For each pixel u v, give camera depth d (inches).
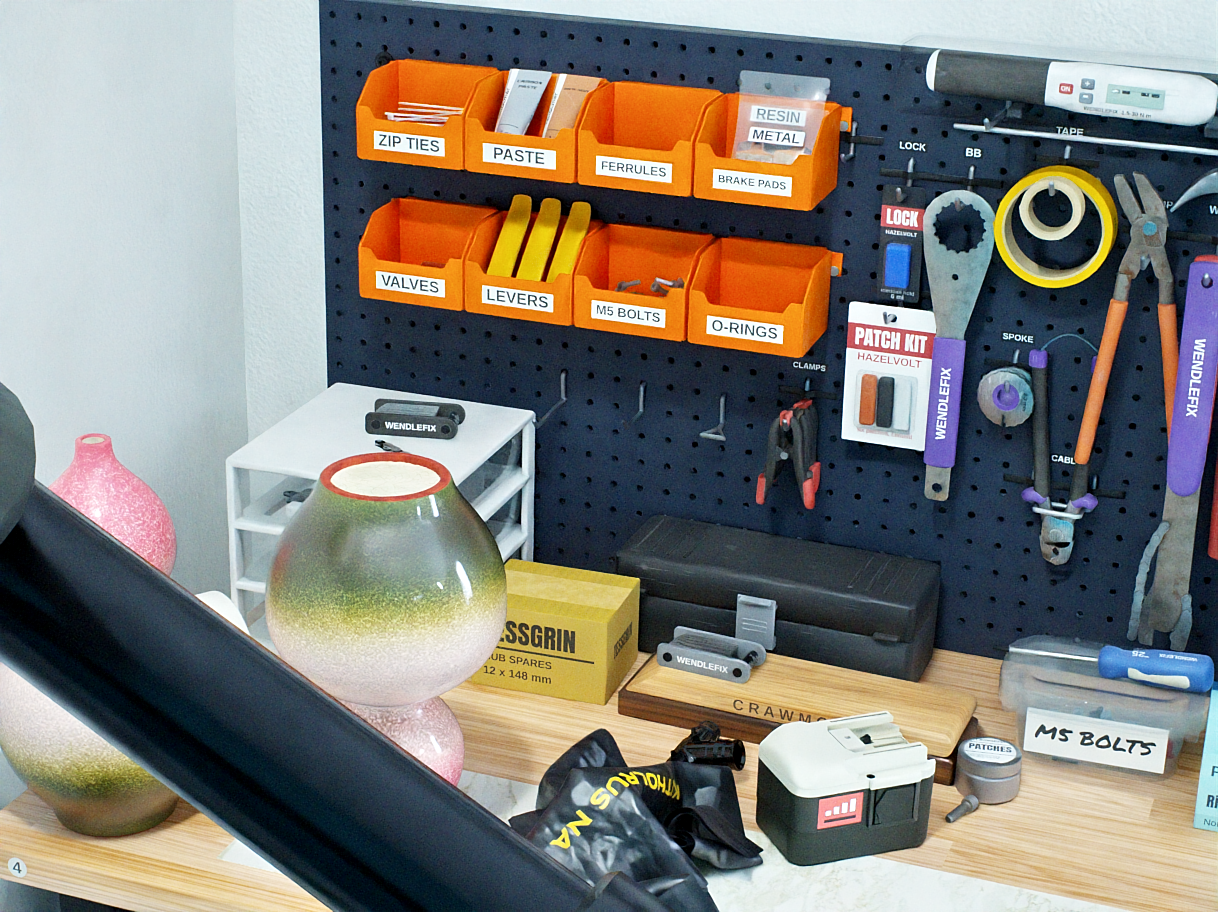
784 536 77.15
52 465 73.37
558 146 72.08
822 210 74.65
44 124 70.01
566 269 74.99
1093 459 72.99
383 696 58.76
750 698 70.01
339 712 18.15
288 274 82.91
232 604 69.01
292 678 18.22
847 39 72.38
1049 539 73.53
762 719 70.20
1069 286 71.32
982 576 75.80
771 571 74.33
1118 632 74.73
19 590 18.08
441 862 17.48
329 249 80.56
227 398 84.00
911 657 72.86
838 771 62.83
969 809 66.79
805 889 62.56
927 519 75.81
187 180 78.81
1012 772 67.09
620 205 75.91
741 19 73.42
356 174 79.13
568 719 71.77
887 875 63.36
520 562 75.85
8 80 67.87
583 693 72.76
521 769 68.63
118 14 73.05
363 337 81.30
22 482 16.68
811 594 73.19
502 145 72.77
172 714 17.82
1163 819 66.77
